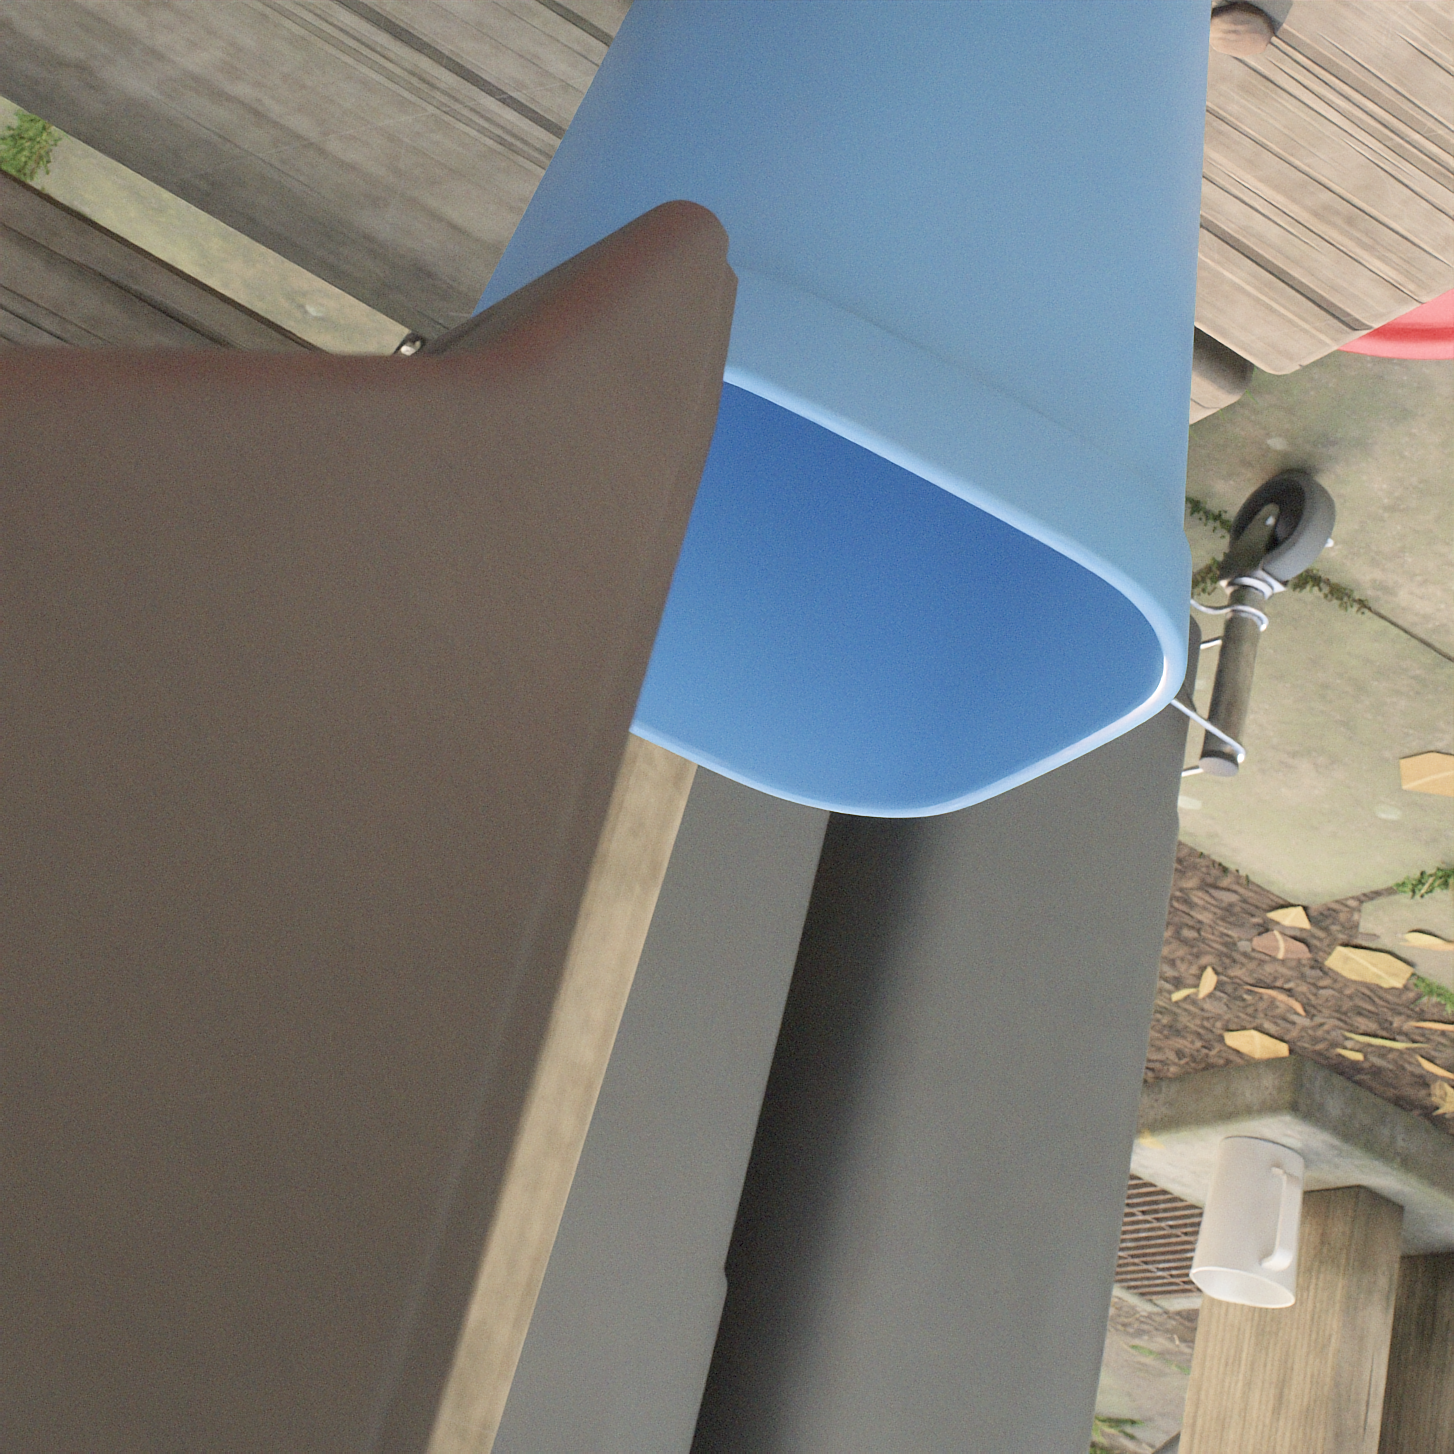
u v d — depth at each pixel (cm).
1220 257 30.6
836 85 19.5
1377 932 230.9
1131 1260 329.3
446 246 35.5
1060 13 20.9
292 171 35.1
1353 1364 258.7
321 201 35.5
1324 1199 271.7
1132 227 20.1
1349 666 192.8
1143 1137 277.8
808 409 17.6
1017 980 148.0
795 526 24.3
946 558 23.9
